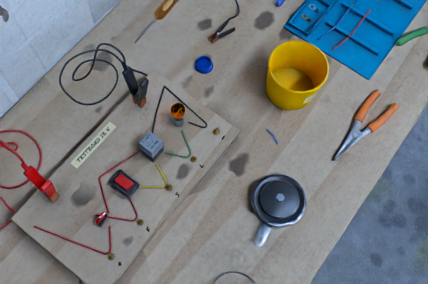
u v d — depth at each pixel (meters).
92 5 0.948
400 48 0.985
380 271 1.704
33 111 0.914
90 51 0.964
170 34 0.986
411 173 1.845
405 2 1.015
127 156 0.850
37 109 0.915
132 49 0.970
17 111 0.913
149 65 0.957
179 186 0.831
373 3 1.023
